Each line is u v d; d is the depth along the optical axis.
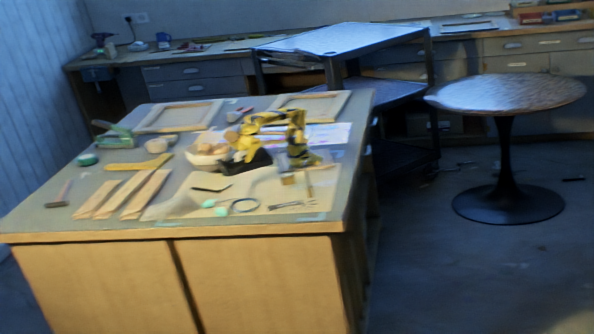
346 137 2.648
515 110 3.103
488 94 3.360
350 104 3.031
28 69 4.147
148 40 4.972
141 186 2.430
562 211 3.564
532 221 3.486
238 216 2.115
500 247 3.304
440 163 4.324
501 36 4.064
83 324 2.416
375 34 3.662
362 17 4.684
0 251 3.757
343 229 2.022
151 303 2.320
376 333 2.796
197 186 2.368
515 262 3.167
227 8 4.770
